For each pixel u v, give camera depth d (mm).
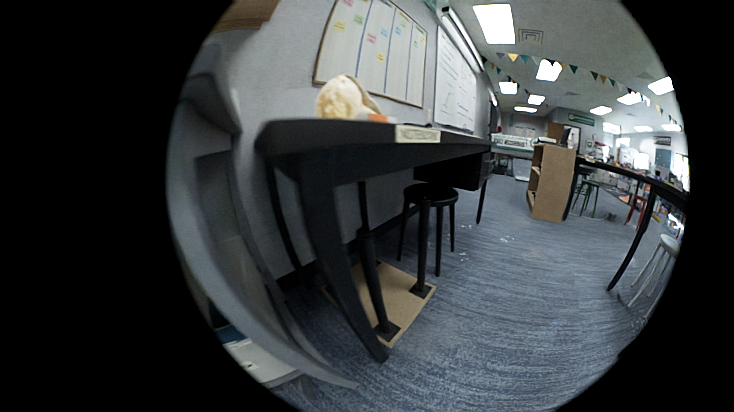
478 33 2127
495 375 233
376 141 159
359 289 643
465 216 1563
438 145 399
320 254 153
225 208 259
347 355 300
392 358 334
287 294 471
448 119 1882
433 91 1485
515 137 3065
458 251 1037
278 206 445
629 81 941
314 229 145
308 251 642
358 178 203
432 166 1076
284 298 415
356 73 711
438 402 146
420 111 1355
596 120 4225
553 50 1843
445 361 332
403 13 822
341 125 119
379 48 781
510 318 496
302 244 612
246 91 269
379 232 1142
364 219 750
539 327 397
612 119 3483
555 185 1321
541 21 1219
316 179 142
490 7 1323
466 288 719
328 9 397
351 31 573
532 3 920
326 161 150
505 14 1388
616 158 5054
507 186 2714
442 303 628
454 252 1026
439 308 599
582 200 2008
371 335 243
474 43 2516
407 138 204
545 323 405
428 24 1145
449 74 1711
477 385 205
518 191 2442
